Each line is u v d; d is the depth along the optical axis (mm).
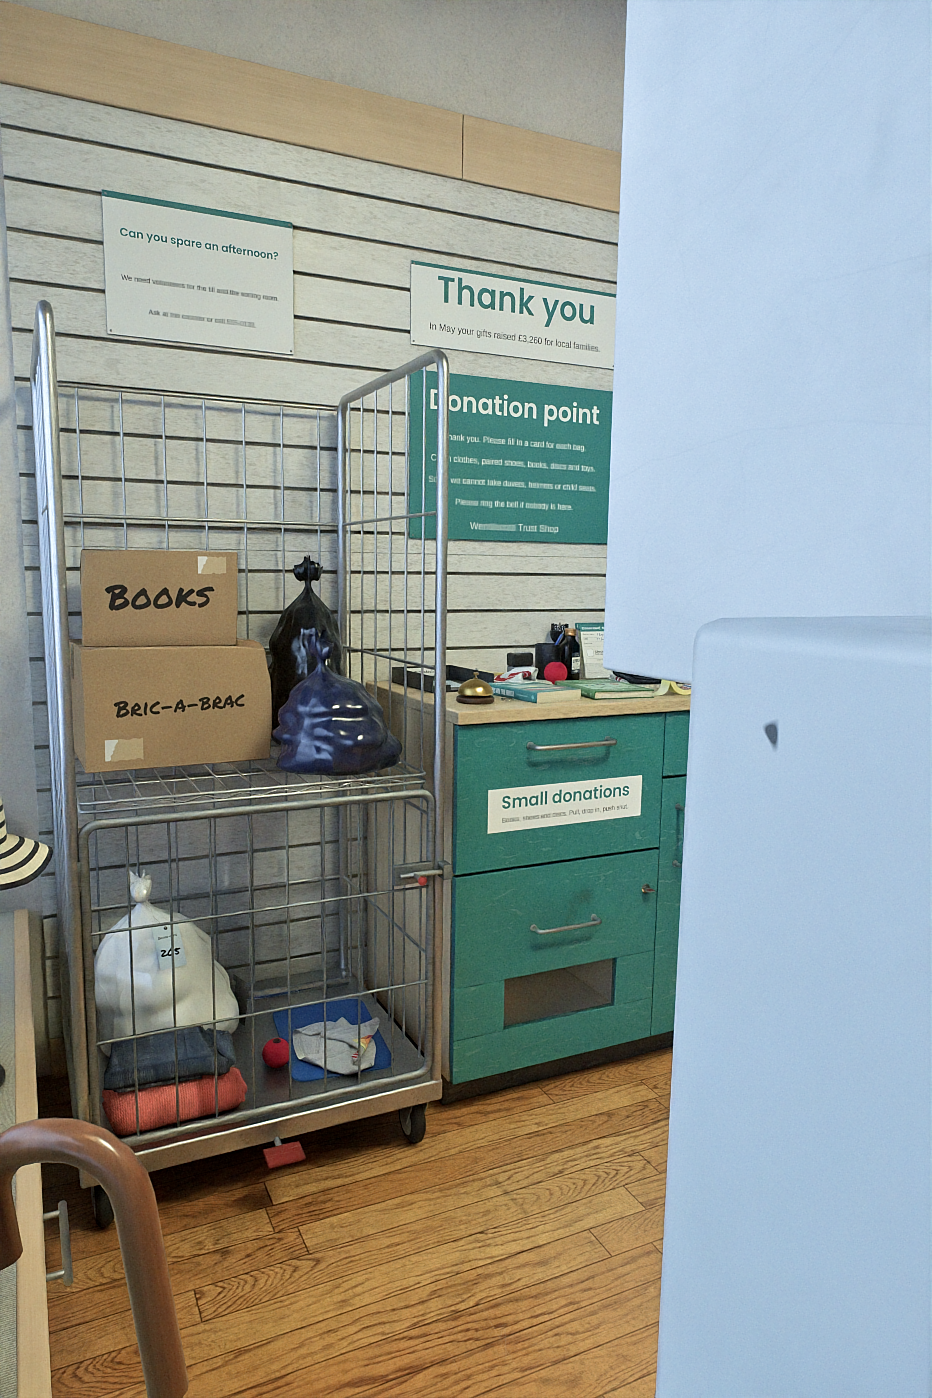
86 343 2022
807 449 140
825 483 137
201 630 1874
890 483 127
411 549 2410
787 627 94
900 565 126
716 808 103
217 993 2014
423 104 2253
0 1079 1416
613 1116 2079
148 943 1951
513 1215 1755
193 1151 1706
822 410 137
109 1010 1926
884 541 129
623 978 2202
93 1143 514
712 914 105
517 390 2467
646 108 170
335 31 2171
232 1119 1731
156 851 2236
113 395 2059
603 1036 2200
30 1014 1635
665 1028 2280
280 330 2188
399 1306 1534
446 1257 1645
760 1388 101
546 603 2605
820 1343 93
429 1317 1512
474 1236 1698
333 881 2444
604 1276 1605
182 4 2028
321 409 2225
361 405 2116
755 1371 102
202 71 2035
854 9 129
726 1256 105
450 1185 1838
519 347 2456
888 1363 86
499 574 2542
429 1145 1965
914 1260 82
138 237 2032
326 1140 1978
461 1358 1434
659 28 166
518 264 2430
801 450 141
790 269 141
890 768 82
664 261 168
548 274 2469
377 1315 1515
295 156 2154
